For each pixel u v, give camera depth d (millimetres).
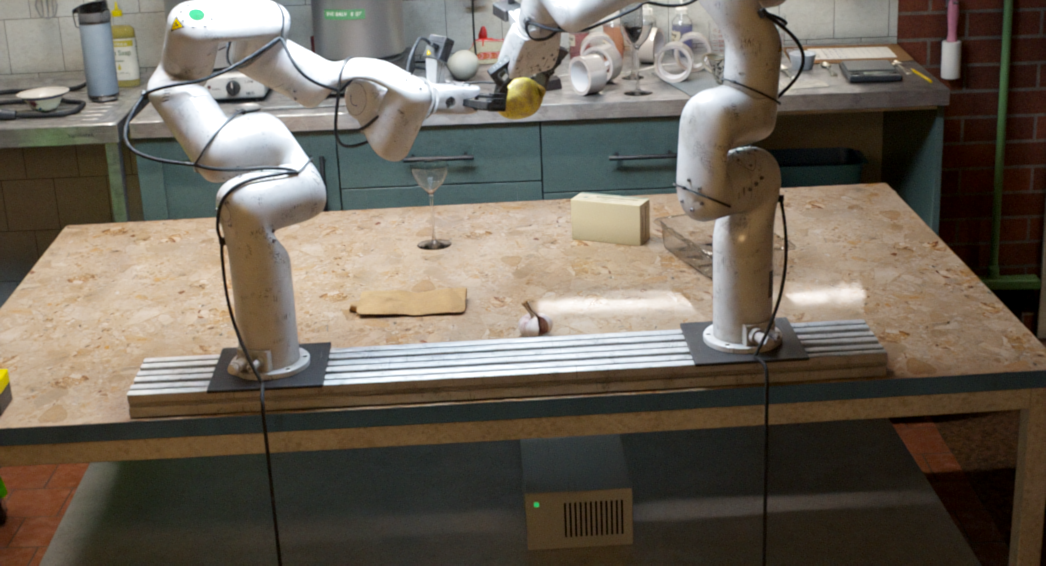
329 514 3180
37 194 4377
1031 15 4230
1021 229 4436
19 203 4385
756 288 2408
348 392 2408
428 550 3022
